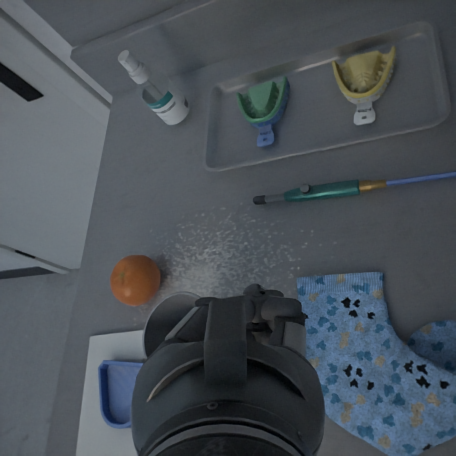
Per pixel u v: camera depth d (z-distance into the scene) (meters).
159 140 0.653
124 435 0.486
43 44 0.676
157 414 0.150
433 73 0.484
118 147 0.691
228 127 0.596
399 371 0.366
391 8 0.548
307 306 0.445
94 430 0.506
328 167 0.504
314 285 0.449
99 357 0.542
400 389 0.360
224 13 0.575
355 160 0.492
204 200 0.570
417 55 0.504
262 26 0.592
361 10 0.560
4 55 0.706
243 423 0.127
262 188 0.535
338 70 0.525
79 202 1.240
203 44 0.627
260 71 0.586
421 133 0.468
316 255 0.471
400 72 0.505
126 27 0.626
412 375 0.356
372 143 0.490
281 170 0.533
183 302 0.434
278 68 0.578
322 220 0.483
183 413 0.133
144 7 0.597
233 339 0.142
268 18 0.579
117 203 0.643
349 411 0.389
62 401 0.553
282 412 0.145
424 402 0.348
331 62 0.556
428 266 0.415
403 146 0.472
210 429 0.124
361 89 0.504
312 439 0.150
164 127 0.659
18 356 1.885
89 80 0.749
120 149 0.687
